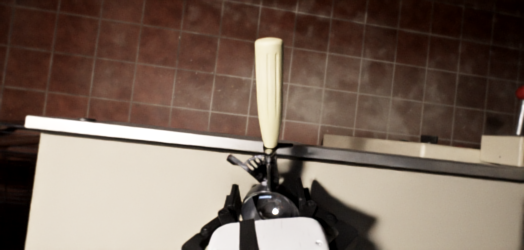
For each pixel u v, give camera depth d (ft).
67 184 0.969
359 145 2.691
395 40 4.284
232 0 3.997
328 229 0.702
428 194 1.129
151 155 1.004
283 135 4.053
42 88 3.681
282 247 0.570
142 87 3.831
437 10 4.376
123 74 3.805
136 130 0.986
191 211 1.017
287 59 4.079
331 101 4.148
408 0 4.320
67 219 0.967
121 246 0.987
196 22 3.932
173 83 3.881
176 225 1.010
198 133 1.075
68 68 3.723
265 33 4.046
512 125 4.500
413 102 4.303
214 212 1.027
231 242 0.609
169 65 3.879
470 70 4.427
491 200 1.162
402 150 1.979
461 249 1.142
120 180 0.990
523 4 4.560
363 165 1.179
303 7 4.120
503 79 4.494
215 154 1.031
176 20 3.900
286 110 4.065
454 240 1.139
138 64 3.830
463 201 1.147
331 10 4.170
